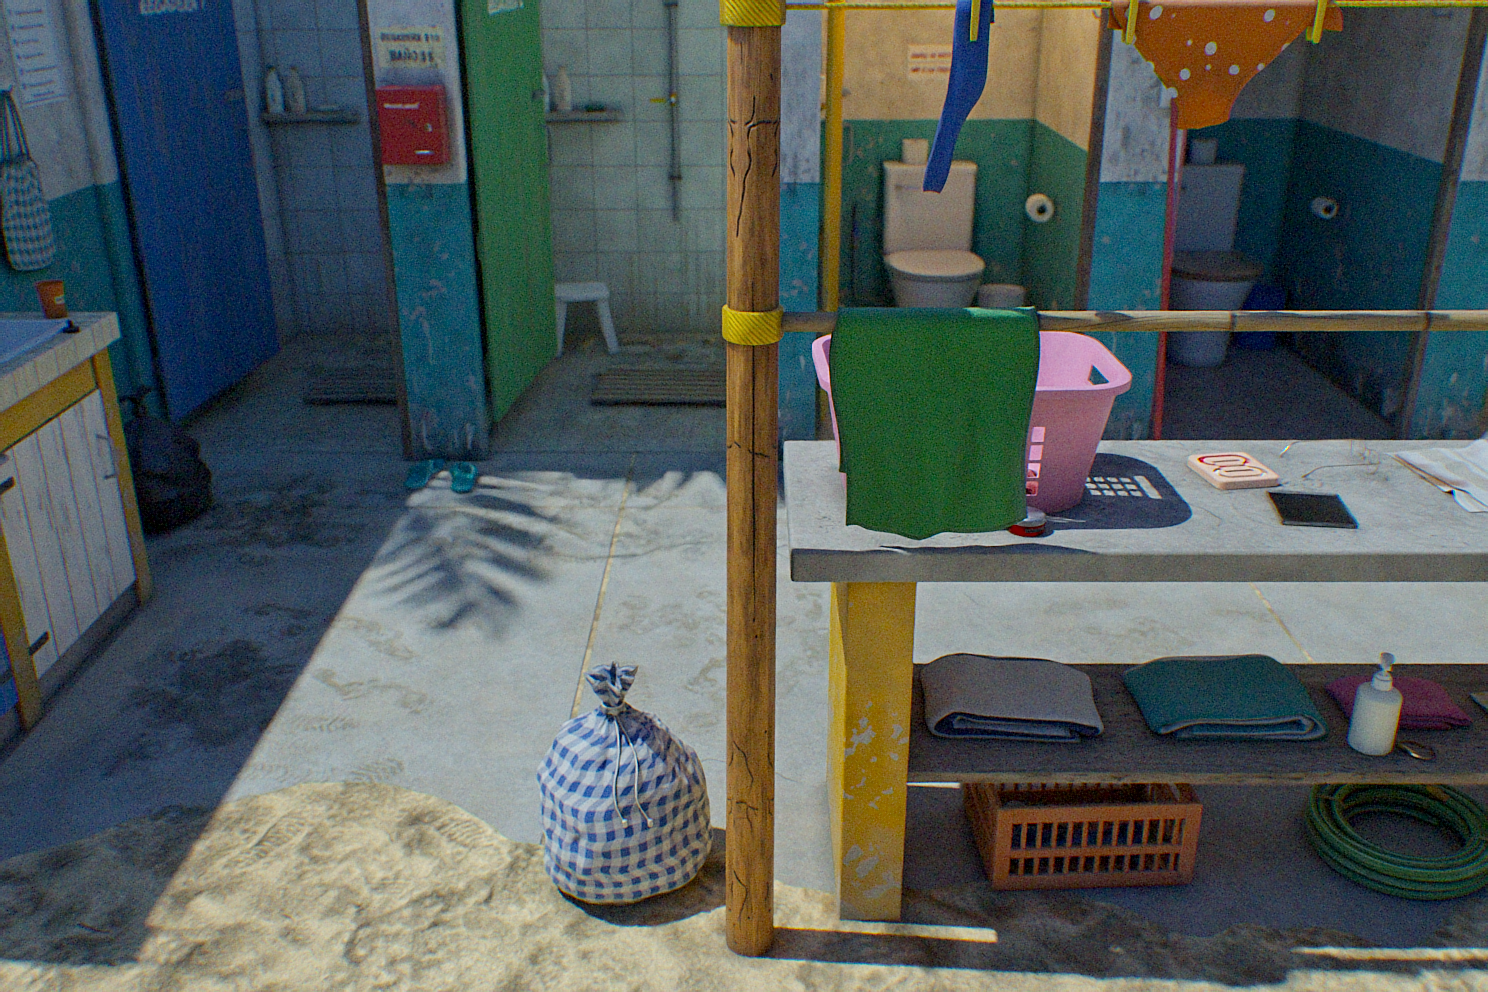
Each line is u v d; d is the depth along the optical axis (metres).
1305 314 2.066
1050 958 2.491
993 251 6.361
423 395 4.814
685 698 3.361
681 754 2.634
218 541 4.260
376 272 6.413
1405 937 2.544
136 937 2.552
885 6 1.907
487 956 2.501
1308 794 2.972
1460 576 2.263
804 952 2.508
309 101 6.118
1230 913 2.609
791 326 2.072
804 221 4.569
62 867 2.750
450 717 3.283
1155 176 4.504
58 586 3.376
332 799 2.967
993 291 6.323
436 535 4.297
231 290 5.360
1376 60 5.358
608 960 2.489
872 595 2.329
